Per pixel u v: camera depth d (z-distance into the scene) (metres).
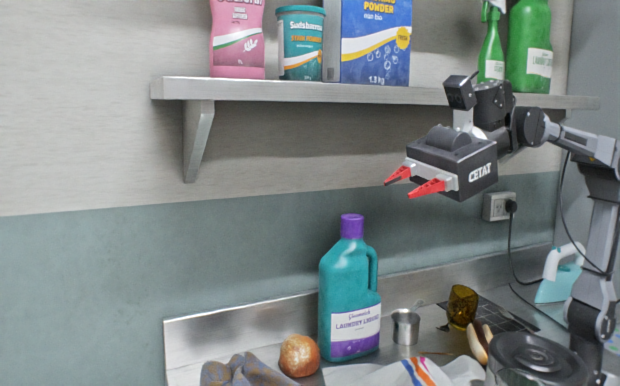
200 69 0.932
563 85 1.505
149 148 0.904
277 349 1.051
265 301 1.048
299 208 1.083
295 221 1.083
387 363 1.003
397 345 1.079
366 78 0.921
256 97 0.730
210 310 0.995
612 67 1.366
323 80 0.966
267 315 1.053
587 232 1.461
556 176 1.547
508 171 1.424
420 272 1.267
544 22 1.160
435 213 1.296
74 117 0.833
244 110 0.988
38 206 0.822
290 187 1.065
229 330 1.012
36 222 0.824
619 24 1.341
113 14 0.842
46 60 0.800
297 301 1.088
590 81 1.431
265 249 1.054
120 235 0.897
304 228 1.097
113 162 0.875
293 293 1.096
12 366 0.834
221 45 0.796
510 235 1.391
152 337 0.953
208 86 0.691
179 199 0.945
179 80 0.670
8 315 0.821
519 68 1.163
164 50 0.894
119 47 0.854
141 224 0.914
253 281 1.049
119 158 0.879
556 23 1.449
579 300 0.910
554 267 1.310
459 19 1.250
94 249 0.877
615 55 1.356
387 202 1.208
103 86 0.850
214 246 0.994
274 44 1.002
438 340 1.105
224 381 0.844
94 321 0.893
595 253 0.888
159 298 0.950
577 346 0.902
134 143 0.889
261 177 1.027
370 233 1.193
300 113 1.054
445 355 1.039
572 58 1.485
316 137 1.081
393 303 1.234
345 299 0.982
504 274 1.445
